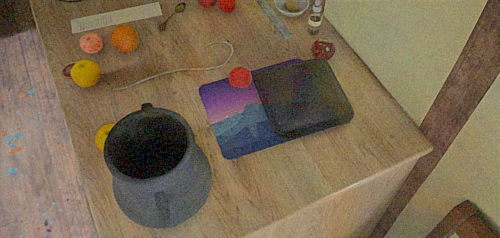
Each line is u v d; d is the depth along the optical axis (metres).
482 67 0.870
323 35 1.343
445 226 1.100
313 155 1.107
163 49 1.318
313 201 1.037
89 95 1.223
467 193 1.075
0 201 1.972
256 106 1.192
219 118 1.172
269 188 1.057
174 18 1.393
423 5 0.971
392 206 1.449
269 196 1.045
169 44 1.329
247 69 1.205
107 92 1.228
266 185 1.062
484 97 0.906
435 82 1.031
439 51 0.979
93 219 1.107
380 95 1.211
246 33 1.352
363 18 1.206
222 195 1.048
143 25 1.376
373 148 1.116
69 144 2.138
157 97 1.217
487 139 0.943
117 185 0.949
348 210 1.286
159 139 1.050
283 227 1.127
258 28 1.364
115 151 0.907
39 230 1.894
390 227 1.533
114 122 1.171
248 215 1.019
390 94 1.213
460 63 0.922
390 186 1.291
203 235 0.994
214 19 1.388
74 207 1.954
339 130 1.148
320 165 1.091
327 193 1.048
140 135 0.971
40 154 2.108
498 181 0.958
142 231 1.002
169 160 1.086
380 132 1.143
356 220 1.426
